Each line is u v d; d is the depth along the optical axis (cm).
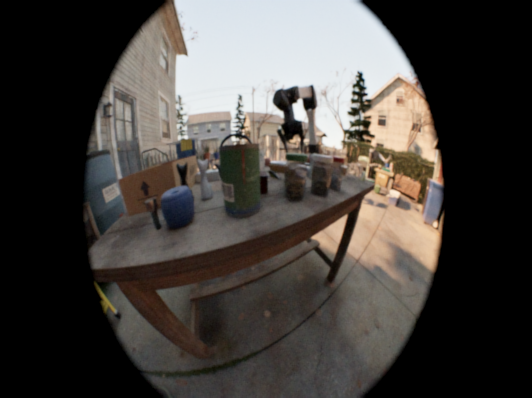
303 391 27.7
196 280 24.0
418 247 71.9
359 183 51.3
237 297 80.1
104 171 50.2
